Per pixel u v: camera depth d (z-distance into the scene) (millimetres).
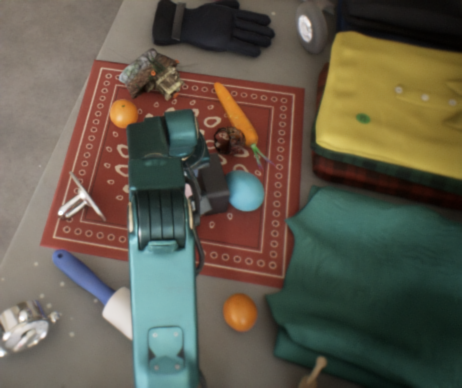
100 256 1126
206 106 1309
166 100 1321
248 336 1040
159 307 725
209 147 1252
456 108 1148
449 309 1032
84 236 1148
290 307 1044
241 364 1015
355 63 1215
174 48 1403
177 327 726
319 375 1003
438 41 1303
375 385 975
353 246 1111
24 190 2073
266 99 1316
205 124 1284
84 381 1006
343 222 1112
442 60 1215
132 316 728
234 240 1137
